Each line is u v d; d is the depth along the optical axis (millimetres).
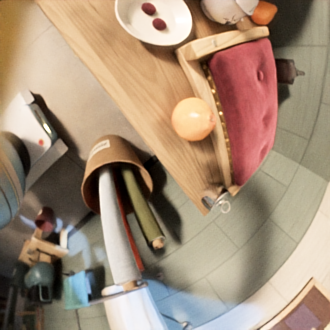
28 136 456
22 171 374
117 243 281
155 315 263
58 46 409
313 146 296
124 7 79
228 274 348
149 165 1114
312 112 233
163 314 316
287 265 226
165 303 359
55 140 624
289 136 412
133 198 541
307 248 207
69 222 1080
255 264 314
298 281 155
